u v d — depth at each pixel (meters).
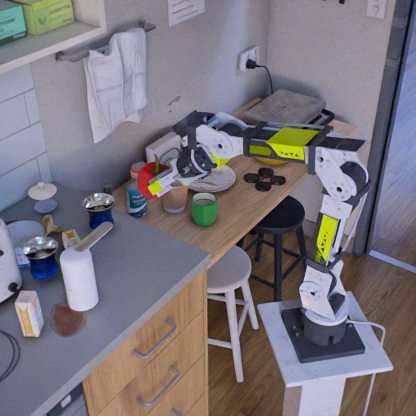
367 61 2.394
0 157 1.632
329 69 2.513
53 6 1.342
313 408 1.340
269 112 2.291
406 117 4.131
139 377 1.499
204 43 2.243
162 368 1.587
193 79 2.263
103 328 1.320
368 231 2.842
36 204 1.694
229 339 2.469
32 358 1.252
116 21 1.822
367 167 2.625
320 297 1.174
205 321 1.708
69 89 1.757
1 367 1.233
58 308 1.372
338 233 1.142
